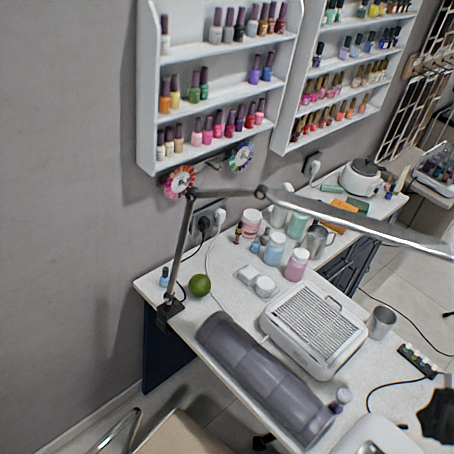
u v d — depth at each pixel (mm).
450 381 734
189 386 1907
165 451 1248
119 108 936
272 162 1555
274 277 1430
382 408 1137
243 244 1526
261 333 1257
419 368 1236
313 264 1504
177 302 1276
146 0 795
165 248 1380
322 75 1433
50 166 895
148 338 1550
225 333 1152
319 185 1876
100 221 1096
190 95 1007
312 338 1180
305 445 1016
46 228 983
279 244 1399
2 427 1303
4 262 952
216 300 1317
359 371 1212
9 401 1254
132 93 937
